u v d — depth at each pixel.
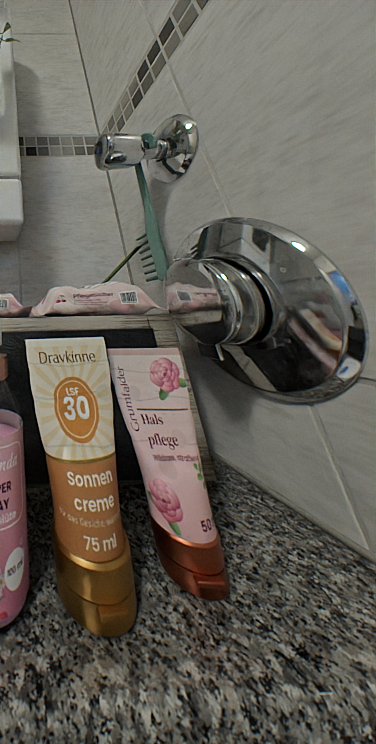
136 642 0.104
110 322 0.244
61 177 0.442
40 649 0.103
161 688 0.091
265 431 0.190
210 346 0.193
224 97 0.219
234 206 0.211
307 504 0.165
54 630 0.109
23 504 0.130
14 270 0.377
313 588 0.122
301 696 0.089
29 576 0.124
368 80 0.135
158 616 0.113
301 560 0.136
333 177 0.149
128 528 0.158
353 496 0.143
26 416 0.212
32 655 0.101
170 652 0.101
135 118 0.357
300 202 0.166
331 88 0.150
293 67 0.168
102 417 0.148
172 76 0.283
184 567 0.125
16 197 0.313
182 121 0.260
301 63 0.164
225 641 0.104
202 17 0.240
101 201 0.425
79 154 0.462
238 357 0.199
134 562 0.137
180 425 0.154
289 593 0.121
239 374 0.202
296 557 0.138
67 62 0.560
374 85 0.133
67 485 0.129
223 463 0.223
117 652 0.101
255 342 0.191
